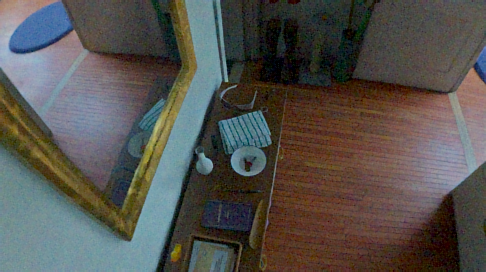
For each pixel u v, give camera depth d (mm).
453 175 1920
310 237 1709
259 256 895
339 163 1995
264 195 1014
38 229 364
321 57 2340
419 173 1938
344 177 1934
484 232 1292
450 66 2153
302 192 1878
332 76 2476
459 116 2236
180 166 993
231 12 2163
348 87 2404
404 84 2410
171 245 912
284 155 2035
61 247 418
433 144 2076
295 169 1973
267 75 2421
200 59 1040
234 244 905
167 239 938
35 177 356
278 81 2408
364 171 1957
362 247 1662
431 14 1818
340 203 1829
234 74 2488
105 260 561
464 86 2449
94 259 519
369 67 2329
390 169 1962
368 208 1804
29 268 342
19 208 326
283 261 1629
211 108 1297
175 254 839
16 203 320
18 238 323
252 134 1128
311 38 2380
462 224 1578
